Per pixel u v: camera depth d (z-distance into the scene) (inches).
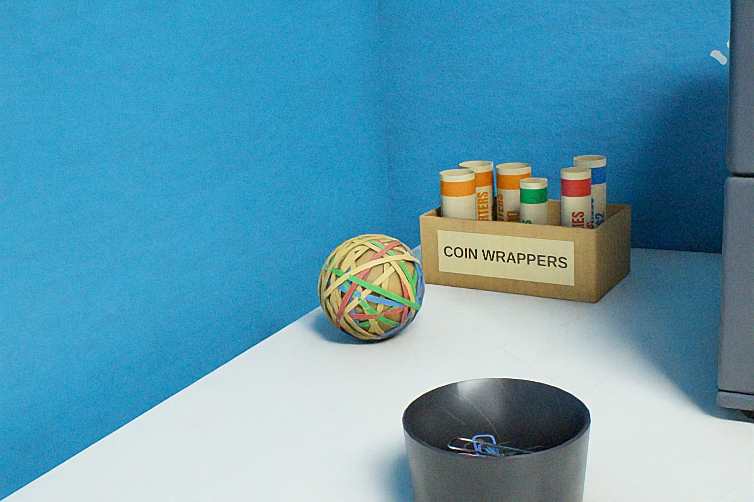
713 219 28.40
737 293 16.99
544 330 23.07
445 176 26.44
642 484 15.83
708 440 17.16
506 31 29.80
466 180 26.38
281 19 26.58
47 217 19.51
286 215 27.51
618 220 25.67
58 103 19.56
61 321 20.05
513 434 16.55
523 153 30.60
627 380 19.94
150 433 18.86
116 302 21.50
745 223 16.61
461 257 26.39
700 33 27.20
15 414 19.09
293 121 27.49
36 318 19.43
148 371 22.63
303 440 18.19
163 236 22.79
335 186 29.88
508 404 16.49
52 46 19.30
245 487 16.57
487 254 25.94
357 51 30.53
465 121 31.22
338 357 22.20
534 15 29.26
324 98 28.93
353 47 30.29
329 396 20.10
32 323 19.34
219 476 17.00
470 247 26.16
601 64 28.73
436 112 31.60
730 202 16.64
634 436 17.50
